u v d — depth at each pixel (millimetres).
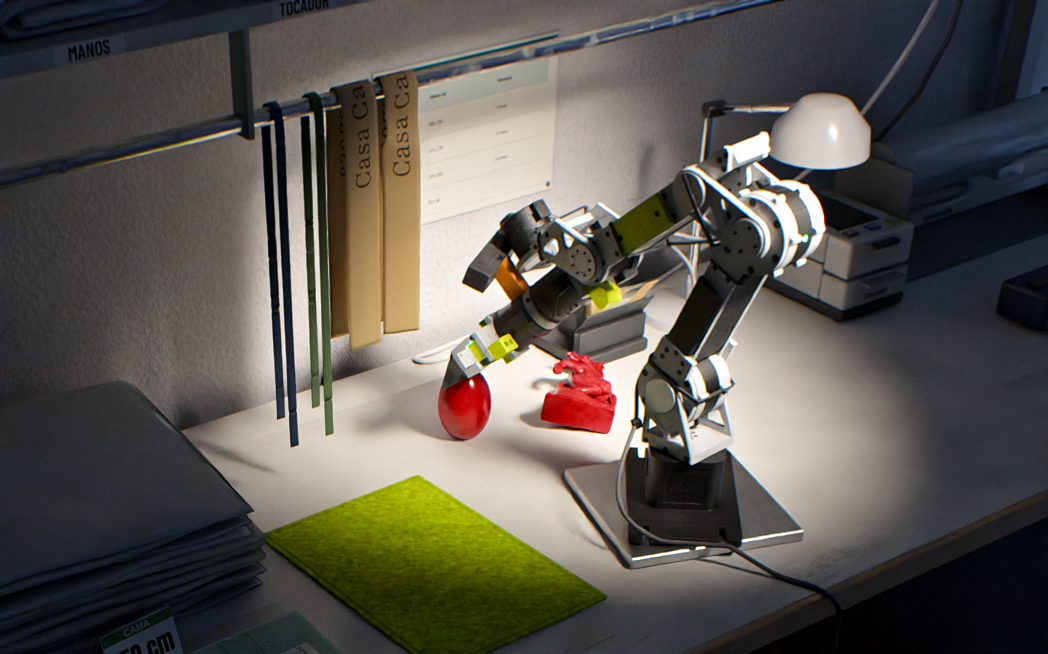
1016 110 2484
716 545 1819
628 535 1852
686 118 2377
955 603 2456
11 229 1899
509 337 1952
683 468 1853
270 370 2202
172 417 2154
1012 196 2661
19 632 1681
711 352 1804
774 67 2420
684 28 2291
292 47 1977
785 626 1762
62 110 1860
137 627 1696
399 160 1814
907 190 2330
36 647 1691
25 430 1874
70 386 2047
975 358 2218
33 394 2025
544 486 1991
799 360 2235
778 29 2387
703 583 1806
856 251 2261
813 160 1957
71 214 1931
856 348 2257
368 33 2023
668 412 1832
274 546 1898
